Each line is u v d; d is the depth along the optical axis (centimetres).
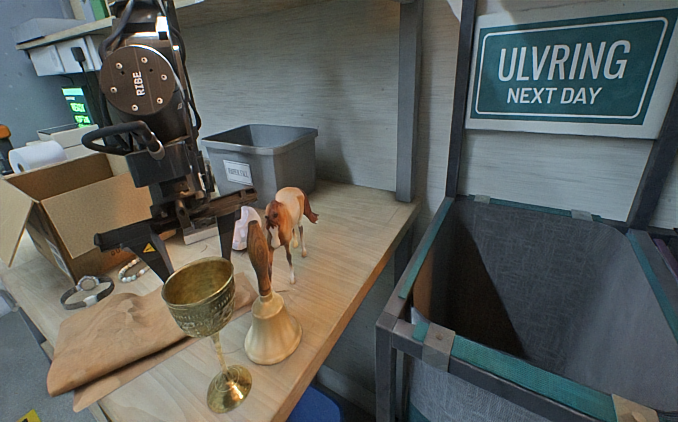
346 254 57.4
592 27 49.0
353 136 84.1
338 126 85.6
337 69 79.6
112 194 55.9
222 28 96.7
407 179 72.5
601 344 52.4
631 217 54.1
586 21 49.2
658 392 35.2
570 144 58.1
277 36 86.3
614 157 55.3
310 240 62.7
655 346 37.1
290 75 88.6
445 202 68.4
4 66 129.3
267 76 93.5
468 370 33.9
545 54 53.4
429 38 65.1
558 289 63.6
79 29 91.8
